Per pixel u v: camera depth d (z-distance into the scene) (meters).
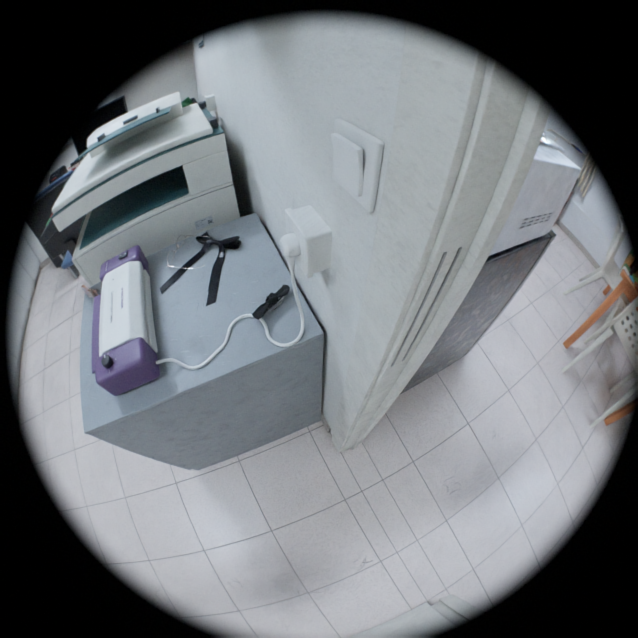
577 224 1.961
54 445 0.994
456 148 0.137
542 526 0.869
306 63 0.233
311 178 0.381
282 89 0.323
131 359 0.457
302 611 0.748
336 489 1.061
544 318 1.536
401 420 1.218
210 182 0.722
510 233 0.510
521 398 1.256
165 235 0.779
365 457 1.133
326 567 0.875
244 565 0.859
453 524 0.955
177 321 0.607
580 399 1.226
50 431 1.032
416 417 1.224
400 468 1.106
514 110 0.111
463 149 0.139
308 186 0.404
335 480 1.081
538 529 0.865
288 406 0.870
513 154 0.142
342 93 0.217
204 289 0.655
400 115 0.161
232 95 0.599
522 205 0.436
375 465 1.115
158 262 0.707
